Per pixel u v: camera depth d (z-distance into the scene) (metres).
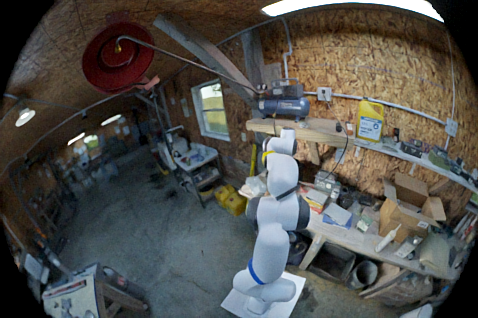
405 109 0.465
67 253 1.009
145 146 7.281
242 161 2.177
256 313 0.441
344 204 0.879
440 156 0.235
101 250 1.464
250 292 0.366
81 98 1.032
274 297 0.335
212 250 1.708
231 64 0.970
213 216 2.289
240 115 1.770
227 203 2.188
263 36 1.001
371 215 0.770
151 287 1.122
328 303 0.786
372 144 0.635
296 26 0.751
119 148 6.341
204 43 0.752
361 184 0.988
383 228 0.570
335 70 0.771
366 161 0.889
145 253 1.612
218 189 2.703
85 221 2.068
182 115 3.125
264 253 0.331
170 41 0.936
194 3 0.459
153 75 1.968
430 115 0.299
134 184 3.553
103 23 0.237
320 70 0.857
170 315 0.819
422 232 0.292
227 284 1.252
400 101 0.485
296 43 0.853
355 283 0.739
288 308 0.461
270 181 0.428
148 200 2.828
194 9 0.529
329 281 1.018
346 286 0.871
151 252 1.643
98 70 0.350
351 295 0.745
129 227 2.082
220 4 0.530
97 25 0.215
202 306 0.987
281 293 0.337
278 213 0.390
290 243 1.425
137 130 7.332
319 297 0.892
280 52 1.001
